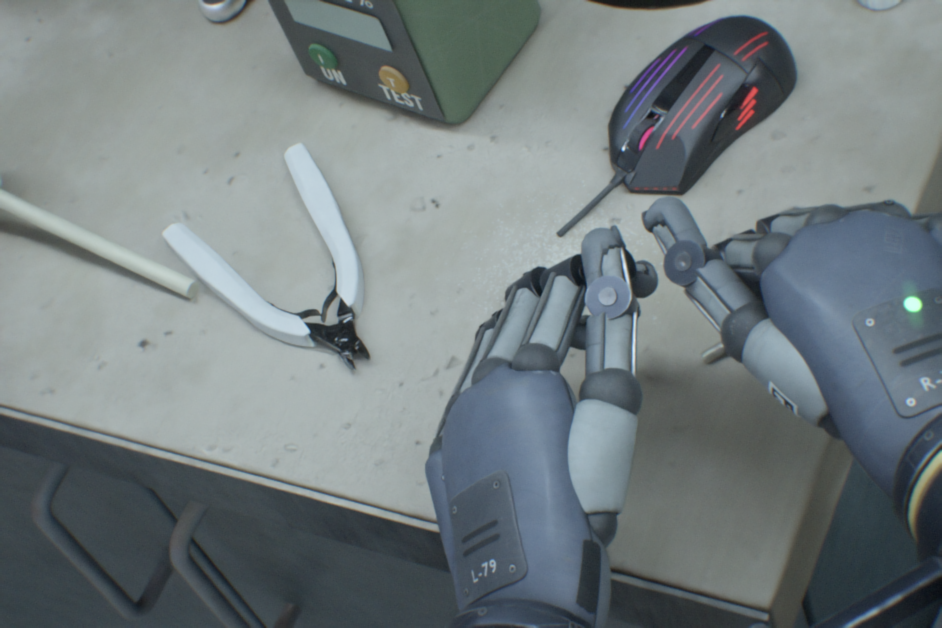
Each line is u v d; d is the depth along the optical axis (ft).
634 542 2.325
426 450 2.498
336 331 2.625
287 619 3.340
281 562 3.179
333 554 3.029
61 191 3.002
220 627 3.695
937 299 1.944
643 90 2.664
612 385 2.088
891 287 1.956
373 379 2.594
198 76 3.071
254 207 2.857
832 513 2.403
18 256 2.942
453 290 2.648
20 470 3.361
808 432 2.347
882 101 2.628
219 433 2.616
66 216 2.964
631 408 2.094
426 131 2.848
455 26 2.700
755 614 2.228
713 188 2.622
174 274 2.777
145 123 3.041
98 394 2.723
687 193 2.630
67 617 4.161
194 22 3.155
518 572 2.013
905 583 1.756
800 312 1.972
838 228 2.008
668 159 2.616
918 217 2.123
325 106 2.944
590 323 2.133
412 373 2.581
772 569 2.249
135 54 3.150
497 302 2.612
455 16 2.692
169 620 3.814
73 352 2.786
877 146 2.583
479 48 2.770
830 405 1.948
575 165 2.721
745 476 2.335
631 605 2.358
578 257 2.212
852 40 2.711
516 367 2.114
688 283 2.104
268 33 3.085
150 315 2.786
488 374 2.139
